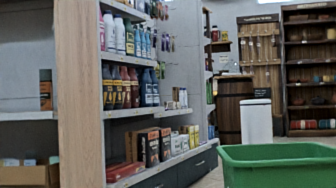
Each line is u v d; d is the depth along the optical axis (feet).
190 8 14.179
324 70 24.805
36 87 7.706
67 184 6.374
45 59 7.674
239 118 19.067
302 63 23.979
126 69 9.039
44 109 6.634
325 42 24.315
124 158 10.915
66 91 6.472
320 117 24.812
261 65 25.716
